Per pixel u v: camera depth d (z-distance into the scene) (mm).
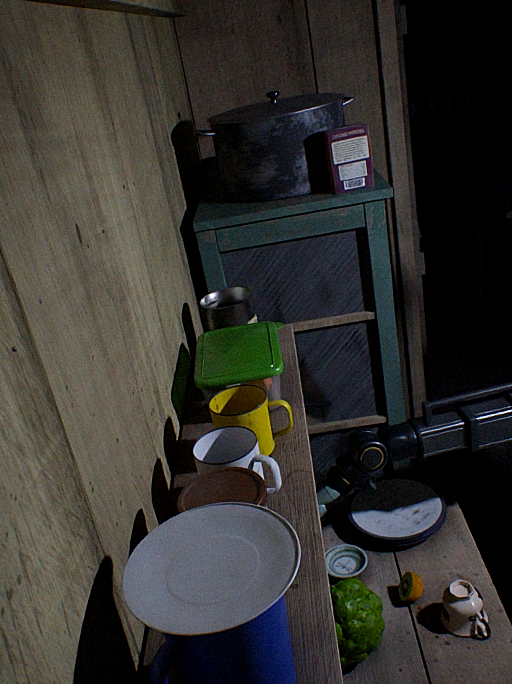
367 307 1608
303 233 1515
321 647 701
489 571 2463
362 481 1360
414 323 2415
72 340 681
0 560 465
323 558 815
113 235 917
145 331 1014
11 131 609
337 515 1603
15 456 514
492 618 1266
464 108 4731
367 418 1720
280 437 1069
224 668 591
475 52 5990
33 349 582
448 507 1558
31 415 555
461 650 1217
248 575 604
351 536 1530
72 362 671
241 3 2020
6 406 512
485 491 2854
